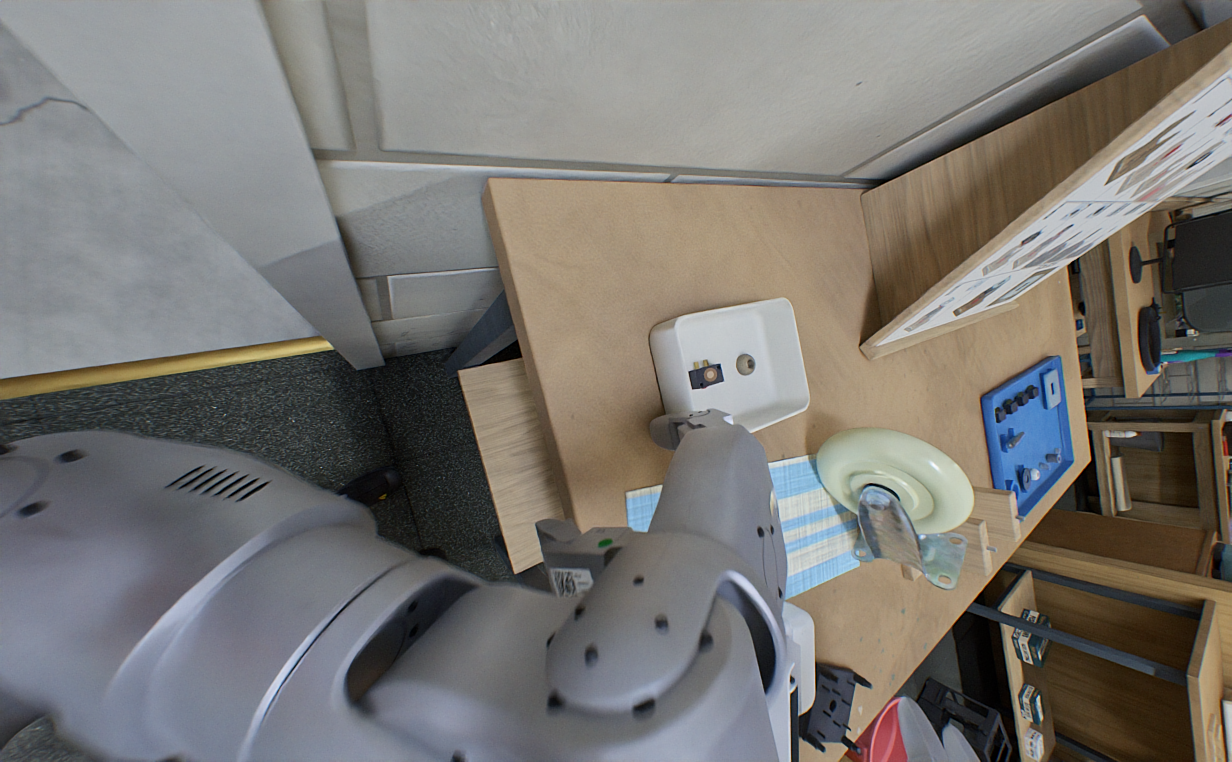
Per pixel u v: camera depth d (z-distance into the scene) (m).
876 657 0.462
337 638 0.092
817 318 0.427
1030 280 0.575
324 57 0.159
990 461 0.632
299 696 0.085
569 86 0.209
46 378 0.723
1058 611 2.324
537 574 0.840
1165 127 0.279
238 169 0.189
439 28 0.160
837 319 0.445
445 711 0.083
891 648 0.478
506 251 0.266
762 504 0.153
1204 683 1.589
